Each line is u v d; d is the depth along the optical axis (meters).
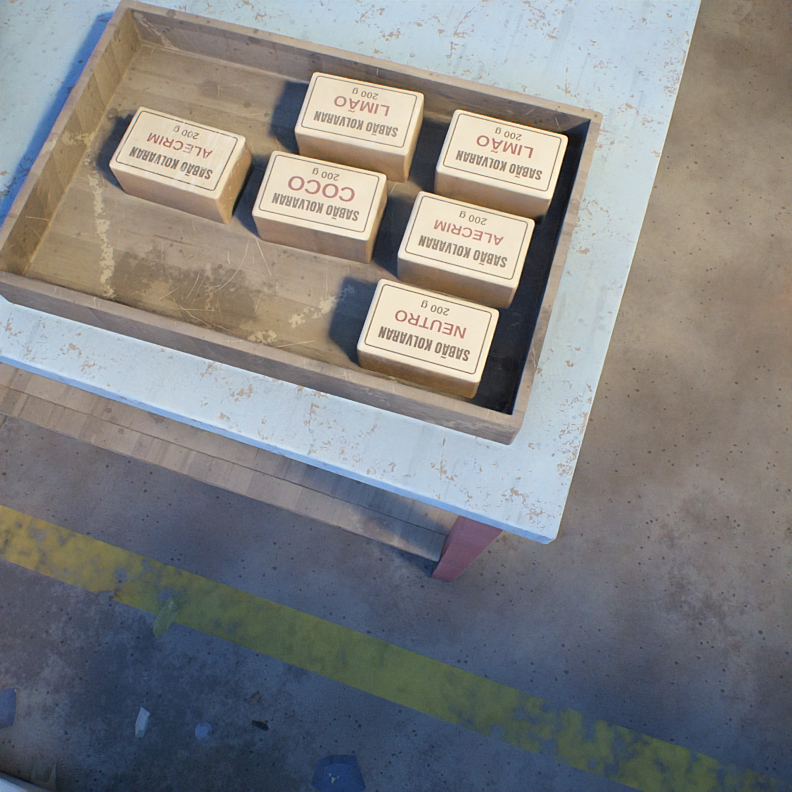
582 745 1.176
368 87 0.558
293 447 0.522
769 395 1.350
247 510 1.291
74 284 0.552
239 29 0.576
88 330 0.549
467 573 1.257
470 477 0.515
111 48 0.580
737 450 1.320
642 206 0.579
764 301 1.407
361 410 0.530
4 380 1.089
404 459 0.519
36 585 1.255
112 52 0.583
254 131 0.592
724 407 1.344
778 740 1.176
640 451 1.320
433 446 0.522
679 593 1.246
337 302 0.547
